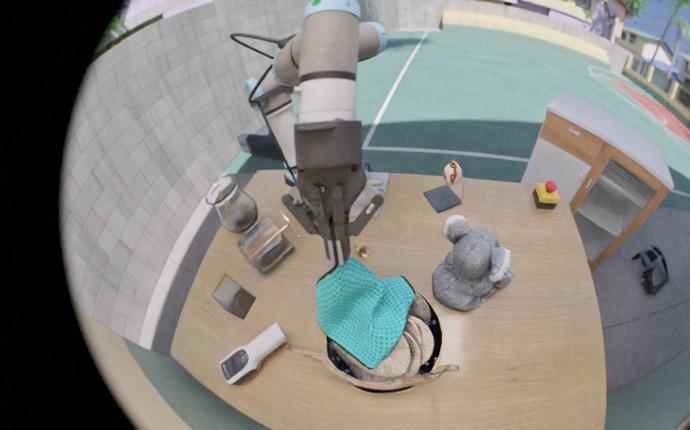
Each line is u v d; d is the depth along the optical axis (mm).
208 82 1530
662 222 1417
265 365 367
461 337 431
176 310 978
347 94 196
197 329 385
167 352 727
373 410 328
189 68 1200
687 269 1003
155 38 609
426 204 680
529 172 1154
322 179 231
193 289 464
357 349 323
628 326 898
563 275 506
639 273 1129
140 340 663
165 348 741
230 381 283
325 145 194
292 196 243
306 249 582
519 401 320
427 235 609
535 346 398
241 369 308
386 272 540
